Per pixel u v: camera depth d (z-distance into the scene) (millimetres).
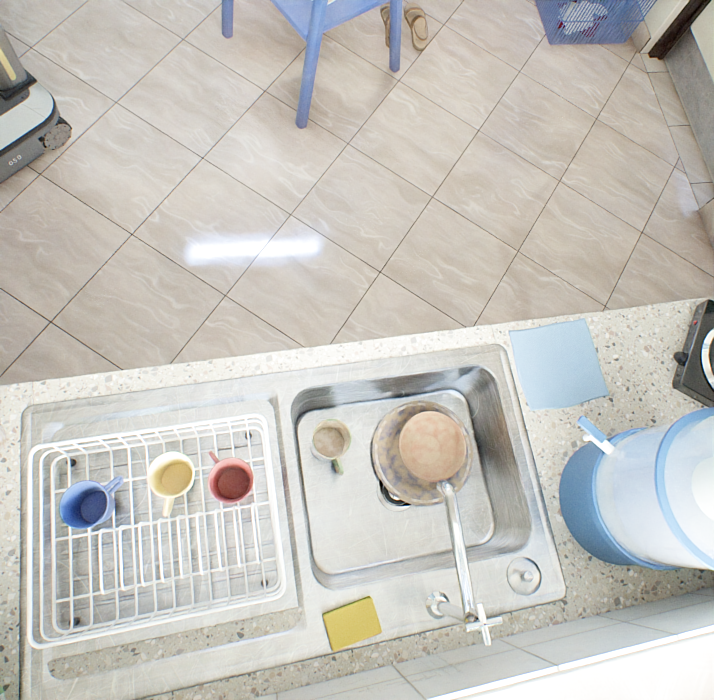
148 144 2349
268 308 2205
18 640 1000
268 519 1129
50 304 2082
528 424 1271
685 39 2807
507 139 2644
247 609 1074
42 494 1076
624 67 2905
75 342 2053
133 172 2299
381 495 1338
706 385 1327
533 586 1154
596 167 2673
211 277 2209
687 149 2795
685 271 2564
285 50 2608
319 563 1271
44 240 2153
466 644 1109
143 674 1010
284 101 2519
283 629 1069
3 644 995
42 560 984
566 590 1169
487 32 2835
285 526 1130
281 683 1041
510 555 1173
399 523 1325
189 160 2355
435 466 1365
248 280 2229
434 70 2706
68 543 1062
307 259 2296
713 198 2659
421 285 2338
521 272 2431
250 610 1074
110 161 2298
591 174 2655
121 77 2429
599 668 898
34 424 1112
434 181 2508
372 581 1123
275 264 2268
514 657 977
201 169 2350
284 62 2586
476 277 2389
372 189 2446
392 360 1265
